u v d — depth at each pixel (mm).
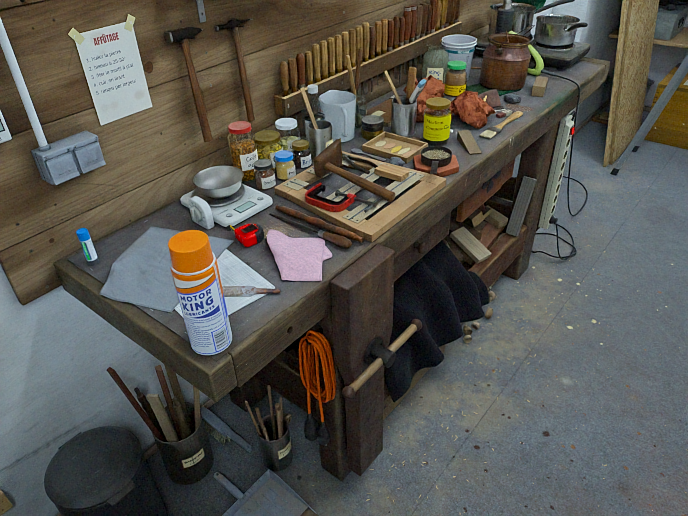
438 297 1934
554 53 2361
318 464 1886
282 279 1271
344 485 1821
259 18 1613
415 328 1522
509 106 2080
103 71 1305
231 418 2050
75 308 1502
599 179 3405
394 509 1750
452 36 2305
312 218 1451
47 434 1577
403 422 2013
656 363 2203
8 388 1431
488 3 2656
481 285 2160
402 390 1852
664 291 2550
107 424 1741
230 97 1633
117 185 1444
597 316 2430
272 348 1201
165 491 1823
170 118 1498
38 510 1649
